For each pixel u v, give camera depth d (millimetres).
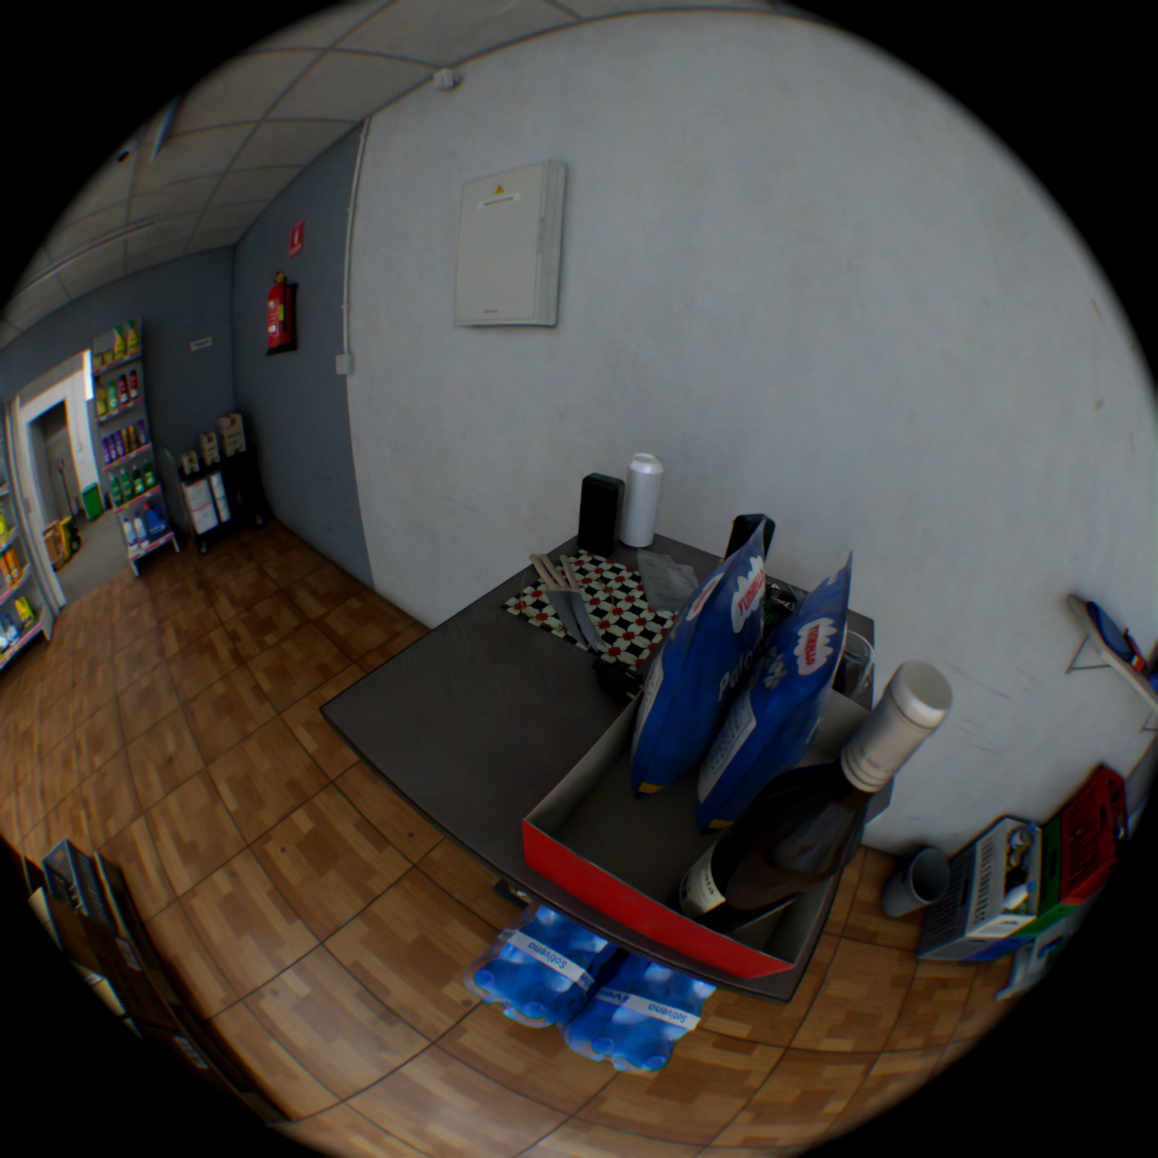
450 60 468
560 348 995
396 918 886
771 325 688
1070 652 420
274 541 2651
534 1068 501
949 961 445
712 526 989
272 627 1900
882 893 845
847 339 605
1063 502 373
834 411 697
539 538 1335
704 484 954
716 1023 603
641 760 347
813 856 146
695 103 424
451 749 428
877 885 892
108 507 3334
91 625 1578
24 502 986
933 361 502
